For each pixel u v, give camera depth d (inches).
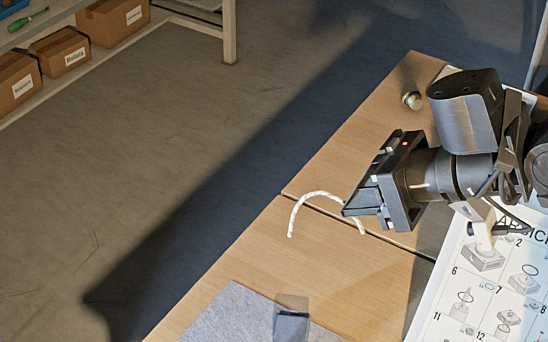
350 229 52.82
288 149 113.99
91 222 99.18
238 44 141.32
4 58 110.83
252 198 104.32
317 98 126.15
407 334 43.24
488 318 40.44
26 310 85.77
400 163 25.54
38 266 91.93
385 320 45.92
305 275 49.03
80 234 97.16
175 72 132.19
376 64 136.49
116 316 85.85
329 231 52.60
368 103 66.50
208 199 103.88
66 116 120.04
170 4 142.95
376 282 48.62
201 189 105.62
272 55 138.06
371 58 138.31
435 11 156.93
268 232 52.36
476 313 40.79
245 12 153.04
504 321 39.96
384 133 62.71
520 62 139.81
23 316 84.96
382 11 155.61
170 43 141.20
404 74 71.00
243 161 111.23
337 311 46.49
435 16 154.83
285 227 52.83
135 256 94.22
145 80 129.75
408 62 72.99
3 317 84.61
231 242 96.94
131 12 127.11
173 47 139.89
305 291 47.85
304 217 53.76
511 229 25.21
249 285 48.16
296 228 52.78
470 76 23.43
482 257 40.19
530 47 145.36
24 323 84.08
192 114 121.21
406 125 63.81
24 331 83.08
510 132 22.27
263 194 105.10
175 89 127.45
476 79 22.98
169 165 109.96
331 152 60.29
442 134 23.78
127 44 127.46
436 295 41.93
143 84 128.63
